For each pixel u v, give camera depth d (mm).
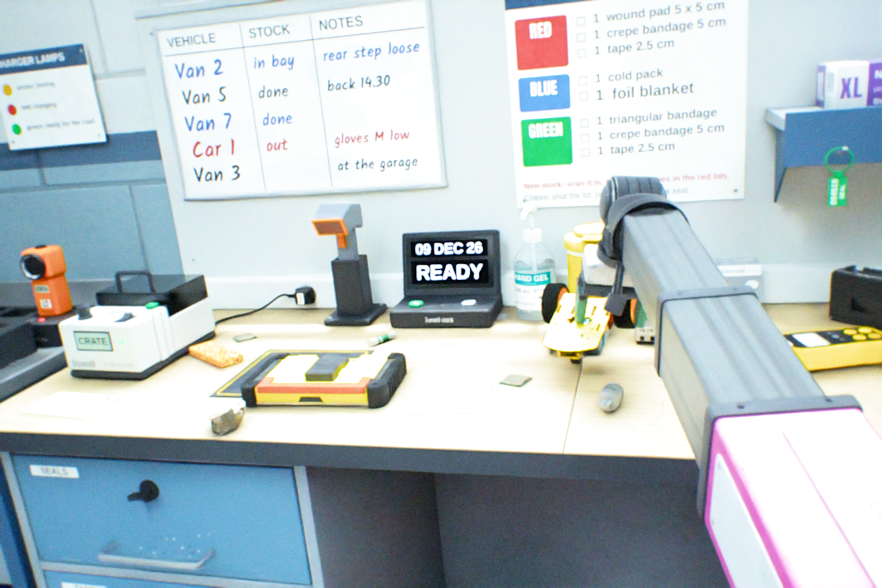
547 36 1339
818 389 566
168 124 1577
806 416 528
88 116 1642
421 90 1418
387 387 1078
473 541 1697
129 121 1640
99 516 1184
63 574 1243
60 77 1631
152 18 1517
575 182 1401
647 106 1332
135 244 1728
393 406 1076
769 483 477
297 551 1107
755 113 1296
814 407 532
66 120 1659
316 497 1093
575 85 1351
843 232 1317
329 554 1134
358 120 1465
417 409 1054
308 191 1531
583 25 1319
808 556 426
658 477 883
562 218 1431
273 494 1087
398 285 1511
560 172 1403
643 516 1576
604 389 997
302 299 1536
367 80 1438
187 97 1540
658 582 1612
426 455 952
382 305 1505
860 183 1288
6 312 1588
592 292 1052
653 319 779
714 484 543
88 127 1650
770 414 533
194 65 1516
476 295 1439
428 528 1626
